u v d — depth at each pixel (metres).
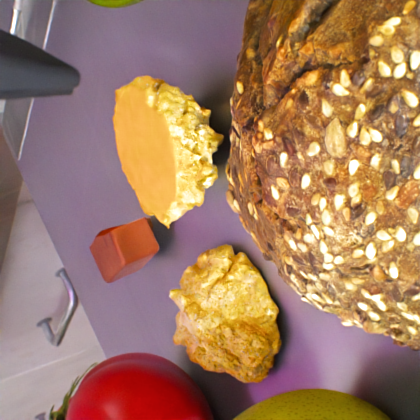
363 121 0.196
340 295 0.224
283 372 0.325
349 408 0.253
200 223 0.351
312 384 0.310
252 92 0.229
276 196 0.220
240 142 0.233
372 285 0.212
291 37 0.209
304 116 0.205
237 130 0.243
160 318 0.411
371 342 0.273
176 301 0.332
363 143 0.196
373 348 0.273
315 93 0.202
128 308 0.443
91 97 0.413
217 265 0.323
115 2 0.270
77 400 0.357
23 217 0.718
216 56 0.307
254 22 0.247
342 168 0.202
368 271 0.211
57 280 0.877
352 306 0.225
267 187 0.222
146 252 0.372
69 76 0.105
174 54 0.333
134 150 0.321
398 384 0.267
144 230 0.374
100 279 0.467
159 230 0.387
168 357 0.416
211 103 0.319
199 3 0.308
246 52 0.238
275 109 0.215
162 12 0.332
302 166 0.211
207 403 0.378
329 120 0.201
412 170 0.194
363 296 0.217
